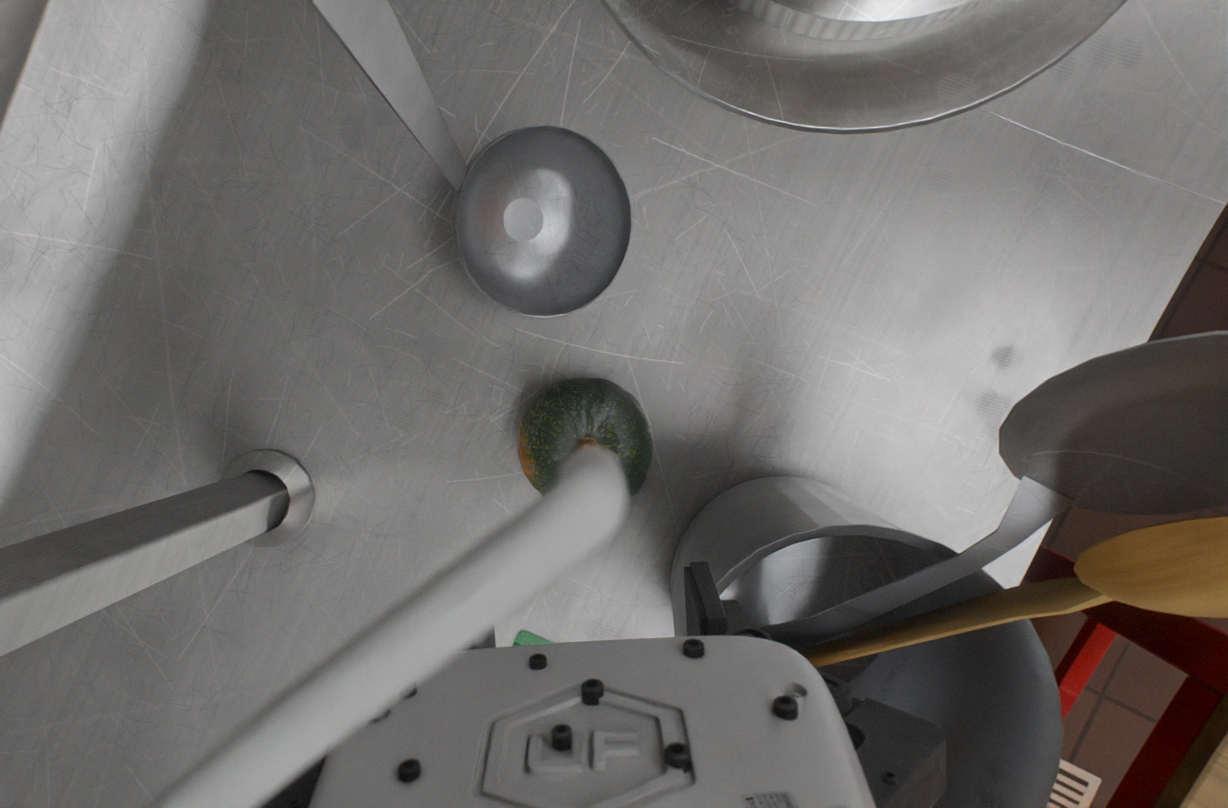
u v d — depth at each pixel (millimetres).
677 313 491
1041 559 713
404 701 181
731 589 493
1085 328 478
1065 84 473
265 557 513
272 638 515
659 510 497
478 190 432
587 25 488
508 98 493
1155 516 1365
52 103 509
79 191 511
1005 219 478
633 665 186
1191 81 470
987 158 477
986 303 480
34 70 509
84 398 516
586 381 463
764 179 485
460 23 493
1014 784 334
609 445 450
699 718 167
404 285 501
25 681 525
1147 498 272
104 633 521
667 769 152
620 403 454
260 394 509
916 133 479
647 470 467
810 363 488
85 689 523
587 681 177
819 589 490
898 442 486
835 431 488
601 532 50
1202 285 1347
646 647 193
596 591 501
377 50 190
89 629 521
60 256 513
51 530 520
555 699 175
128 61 506
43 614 312
